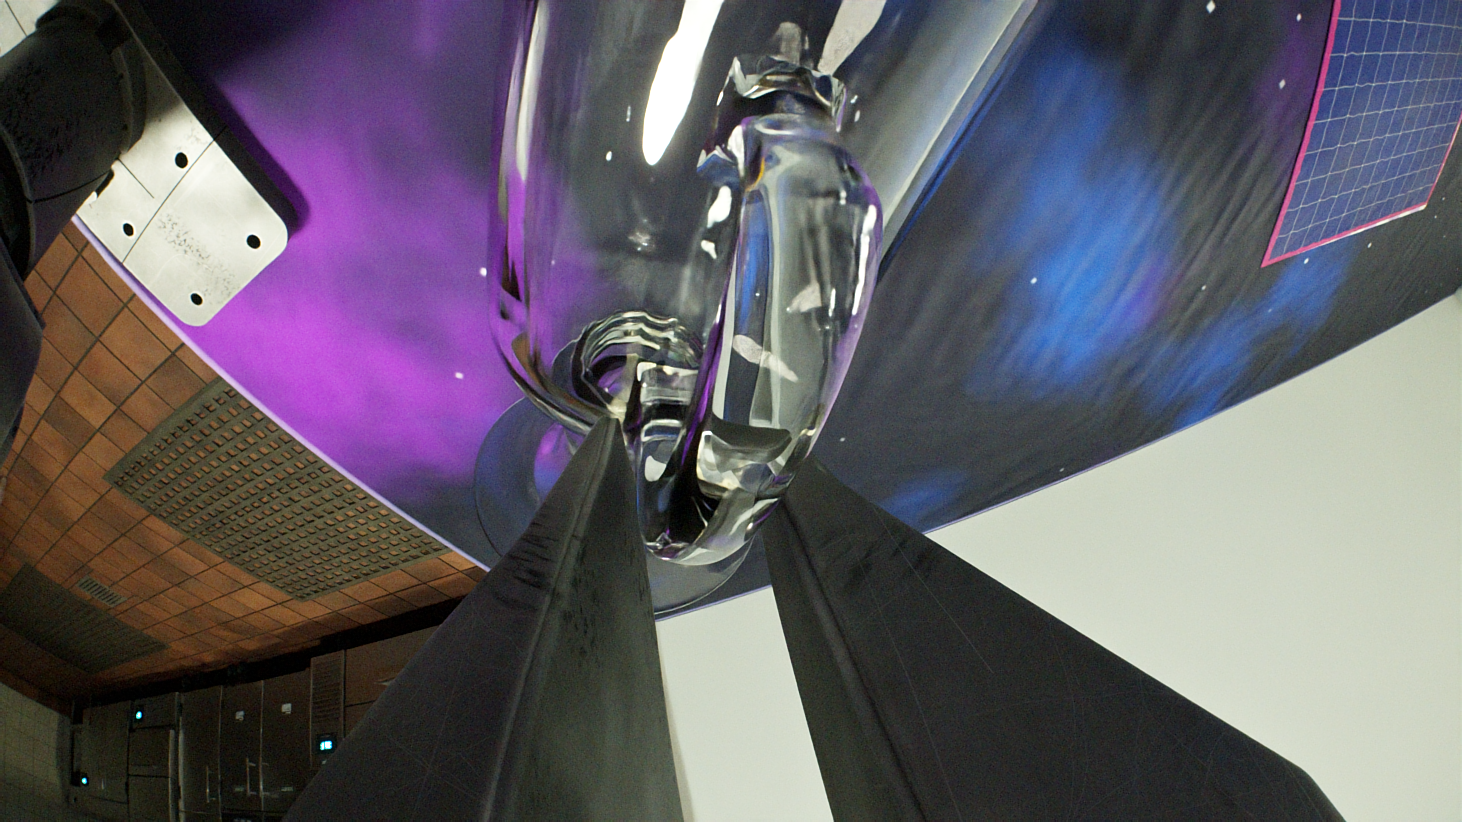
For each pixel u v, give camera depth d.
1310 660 0.338
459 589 1.770
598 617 0.054
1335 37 0.166
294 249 0.153
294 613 1.636
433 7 0.115
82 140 0.060
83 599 1.162
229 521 1.173
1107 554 0.430
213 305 0.143
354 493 1.256
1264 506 0.413
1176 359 0.366
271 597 1.519
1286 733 0.317
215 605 1.463
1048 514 0.459
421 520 0.291
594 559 0.056
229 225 0.126
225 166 0.112
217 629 1.590
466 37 0.126
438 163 0.153
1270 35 0.169
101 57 0.056
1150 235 0.261
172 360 0.774
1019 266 0.259
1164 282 0.294
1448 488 0.356
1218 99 0.197
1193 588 0.398
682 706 0.438
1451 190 0.280
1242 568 0.393
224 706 1.643
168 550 1.173
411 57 0.124
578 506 0.058
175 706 1.652
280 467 1.102
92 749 1.526
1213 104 0.199
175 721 1.613
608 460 0.068
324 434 0.221
